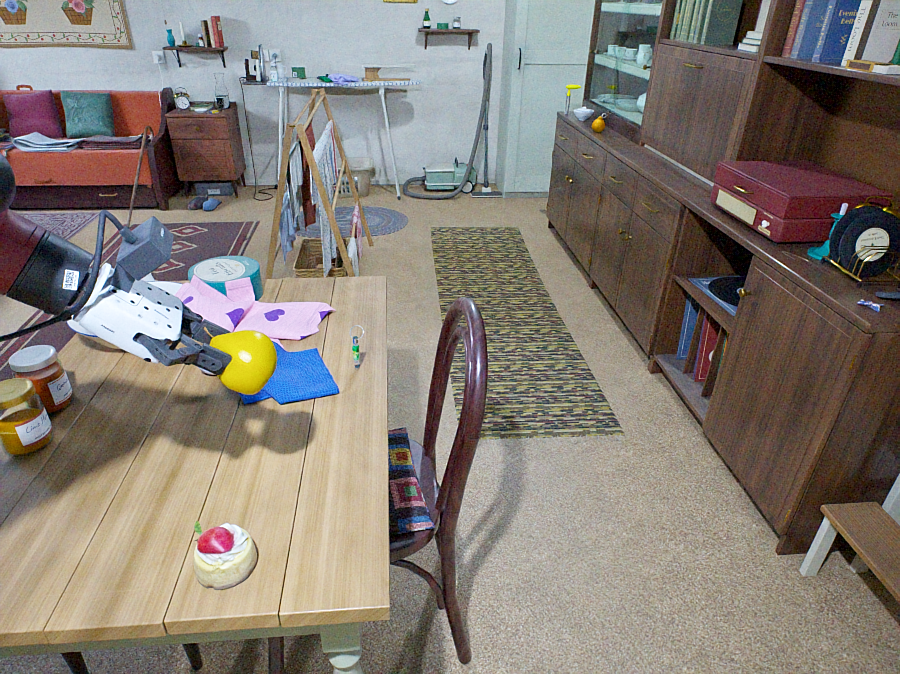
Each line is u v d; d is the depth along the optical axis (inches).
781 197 68.31
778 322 66.29
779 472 66.93
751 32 83.89
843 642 59.72
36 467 37.70
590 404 93.62
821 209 68.20
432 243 153.20
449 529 47.91
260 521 34.18
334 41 177.91
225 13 171.73
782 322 65.61
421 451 56.63
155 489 36.22
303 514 34.69
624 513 74.18
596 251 124.39
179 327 28.06
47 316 115.59
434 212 175.26
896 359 55.77
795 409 63.92
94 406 43.30
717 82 88.19
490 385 97.72
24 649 32.12
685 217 88.06
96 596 29.79
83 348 50.23
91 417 42.18
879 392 57.65
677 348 99.76
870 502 63.00
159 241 25.88
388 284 131.36
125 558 31.80
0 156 20.47
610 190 115.60
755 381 70.86
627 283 108.52
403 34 178.66
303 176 125.32
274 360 30.97
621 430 88.23
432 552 68.49
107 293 26.02
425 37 176.18
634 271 105.22
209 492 36.08
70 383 45.76
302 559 31.94
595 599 63.51
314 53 179.02
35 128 170.95
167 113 170.58
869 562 56.49
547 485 78.20
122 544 32.60
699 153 93.92
